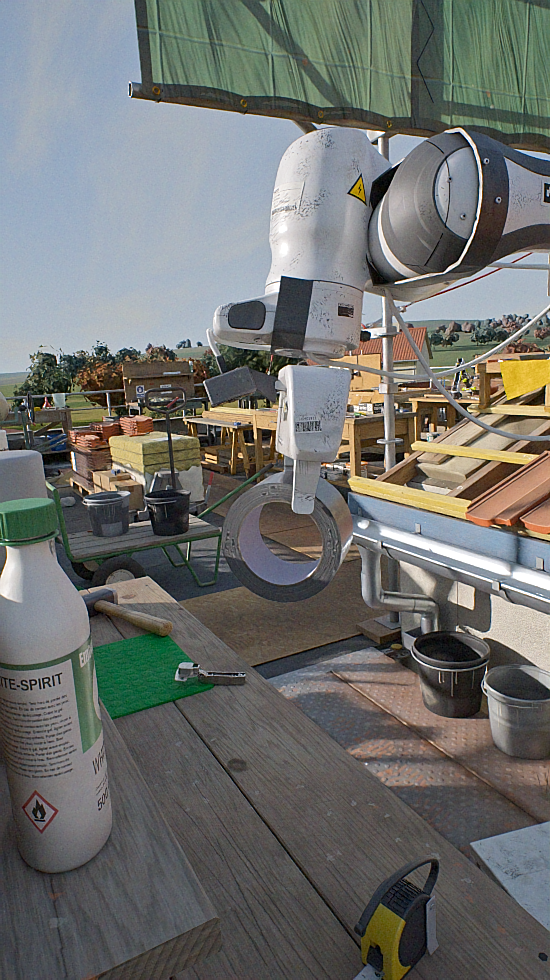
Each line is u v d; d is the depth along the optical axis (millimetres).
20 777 340
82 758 345
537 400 3009
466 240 460
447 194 450
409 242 473
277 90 2453
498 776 2101
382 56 2637
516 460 2447
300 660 2991
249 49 2376
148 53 2228
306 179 527
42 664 325
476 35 2822
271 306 538
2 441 661
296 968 560
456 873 651
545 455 2311
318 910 617
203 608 3681
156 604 1440
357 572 4136
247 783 808
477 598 2627
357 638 3189
